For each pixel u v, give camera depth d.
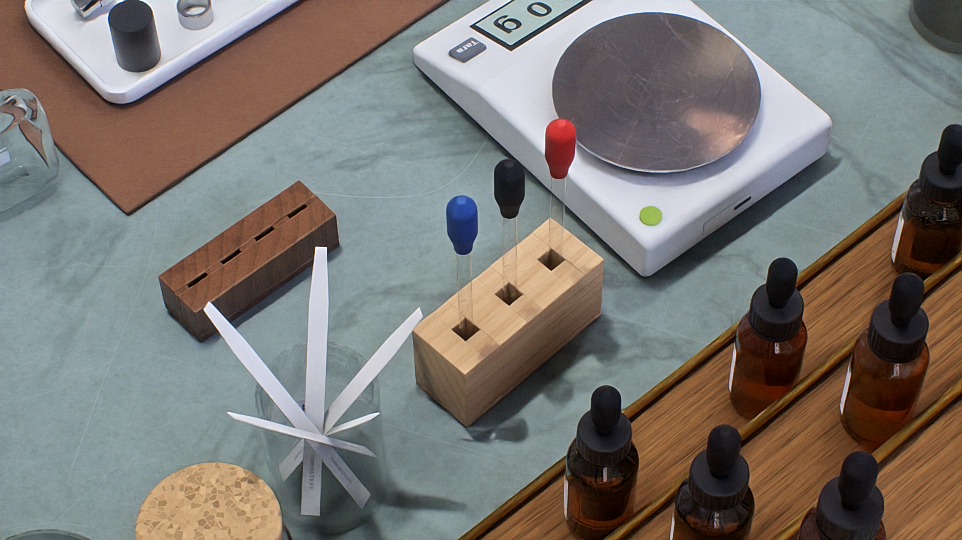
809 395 0.980
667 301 1.122
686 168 1.113
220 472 0.965
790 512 0.945
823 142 1.156
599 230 1.134
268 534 0.946
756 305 0.979
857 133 1.186
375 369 0.990
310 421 1.016
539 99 1.157
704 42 1.163
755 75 1.149
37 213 1.163
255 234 1.117
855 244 1.098
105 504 1.056
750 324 0.989
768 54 1.221
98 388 1.096
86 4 1.226
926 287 1.008
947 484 0.889
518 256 1.079
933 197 1.027
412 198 1.165
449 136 1.190
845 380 0.985
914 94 1.202
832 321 1.071
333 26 1.234
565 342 1.104
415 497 1.056
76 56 1.205
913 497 0.885
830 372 0.987
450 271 1.136
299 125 1.196
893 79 1.209
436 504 1.053
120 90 1.190
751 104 1.137
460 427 1.079
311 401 1.016
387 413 1.084
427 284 1.131
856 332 1.066
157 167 1.175
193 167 1.175
